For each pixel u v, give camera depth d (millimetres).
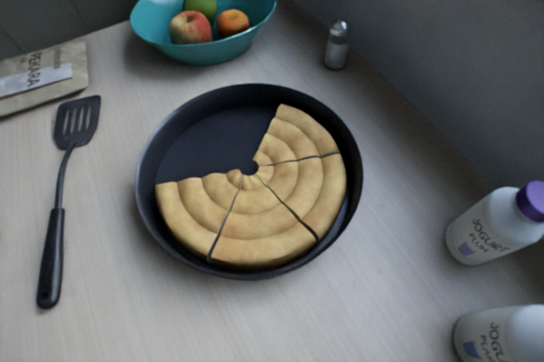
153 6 514
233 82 469
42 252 319
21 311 284
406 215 352
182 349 272
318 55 509
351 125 424
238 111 431
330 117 383
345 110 440
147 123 424
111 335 276
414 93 482
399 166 389
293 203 325
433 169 387
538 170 337
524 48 293
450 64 391
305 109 412
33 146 402
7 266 309
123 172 379
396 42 464
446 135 458
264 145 367
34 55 477
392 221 348
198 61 470
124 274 310
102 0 1269
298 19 572
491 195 263
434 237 336
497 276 310
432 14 378
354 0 502
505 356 206
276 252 297
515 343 197
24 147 400
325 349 275
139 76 480
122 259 318
